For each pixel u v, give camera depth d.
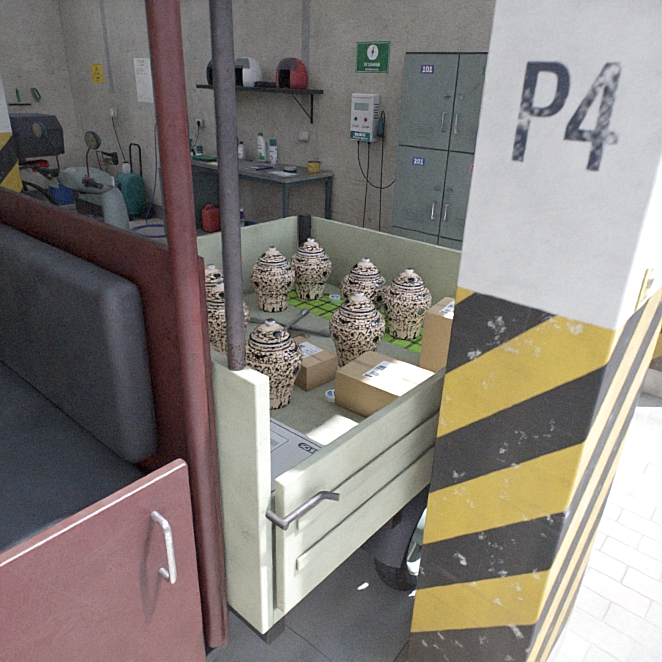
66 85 6.770
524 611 1.142
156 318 0.909
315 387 1.841
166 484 0.855
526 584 1.117
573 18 0.767
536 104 0.833
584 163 0.813
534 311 0.933
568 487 0.989
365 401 1.667
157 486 0.842
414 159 3.466
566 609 1.460
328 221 2.632
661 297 1.097
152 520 0.855
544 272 0.901
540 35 0.801
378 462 1.146
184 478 0.881
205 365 0.862
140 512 0.832
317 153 4.537
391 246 2.432
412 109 3.373
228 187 0.746
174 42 0.660
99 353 0.906
